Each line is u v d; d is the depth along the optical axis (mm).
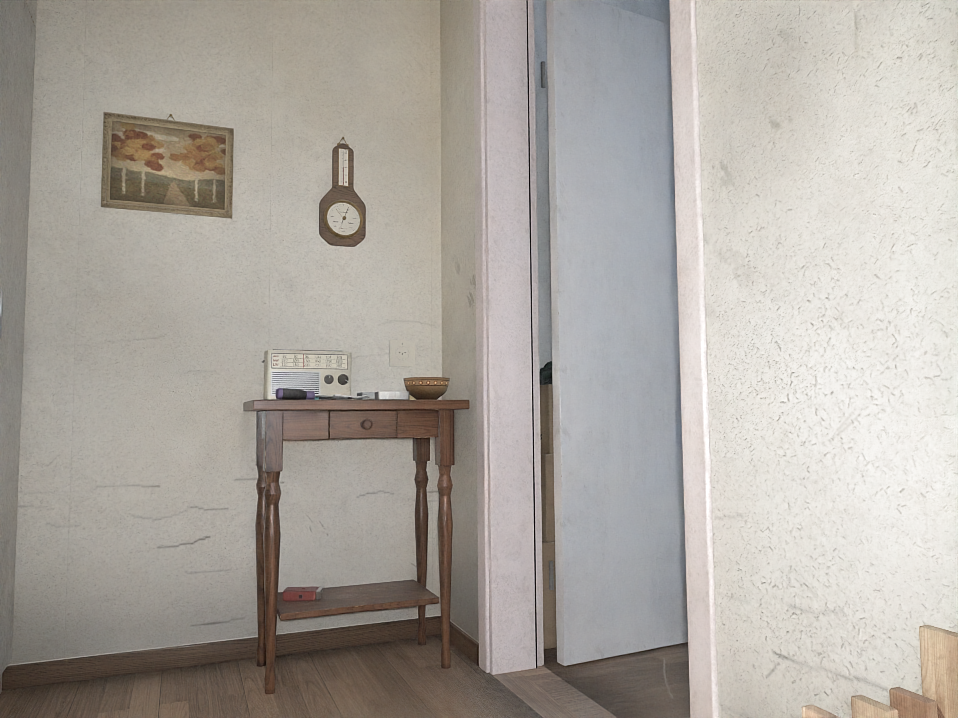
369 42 2444
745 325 1128
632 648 2155
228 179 2229
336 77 2393
